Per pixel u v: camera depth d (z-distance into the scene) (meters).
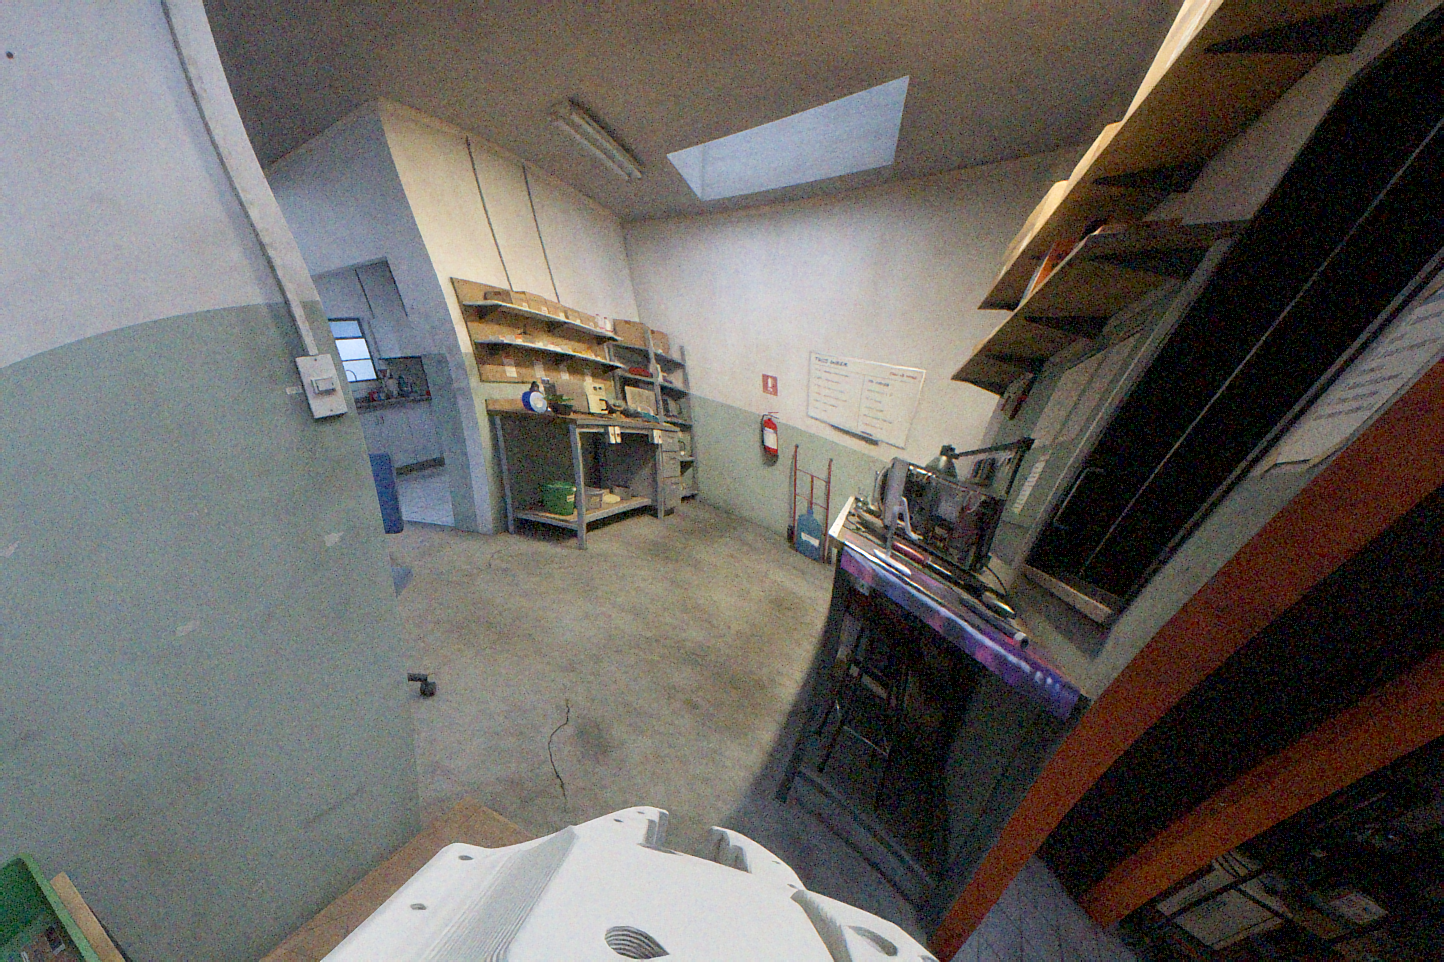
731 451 1.959
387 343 3.155
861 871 0.908
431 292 1.258
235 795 1.022
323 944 0.304
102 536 0.595
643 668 1.588
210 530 0.666
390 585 0.895
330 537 0.768
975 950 0.564
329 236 1.099
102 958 0.725
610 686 1.576
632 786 1.322
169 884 1.065
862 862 0.916
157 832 0.972
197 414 0.525
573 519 2.232
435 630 2.051
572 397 1.804
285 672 0.906
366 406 3.426
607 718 1.494
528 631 1.888
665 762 1.330
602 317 1.381
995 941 0.506
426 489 3.608
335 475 0.688
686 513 2.568
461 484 2.474
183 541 0.658
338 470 0.684
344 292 2.606
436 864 0.060
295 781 1.086
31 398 0.407
